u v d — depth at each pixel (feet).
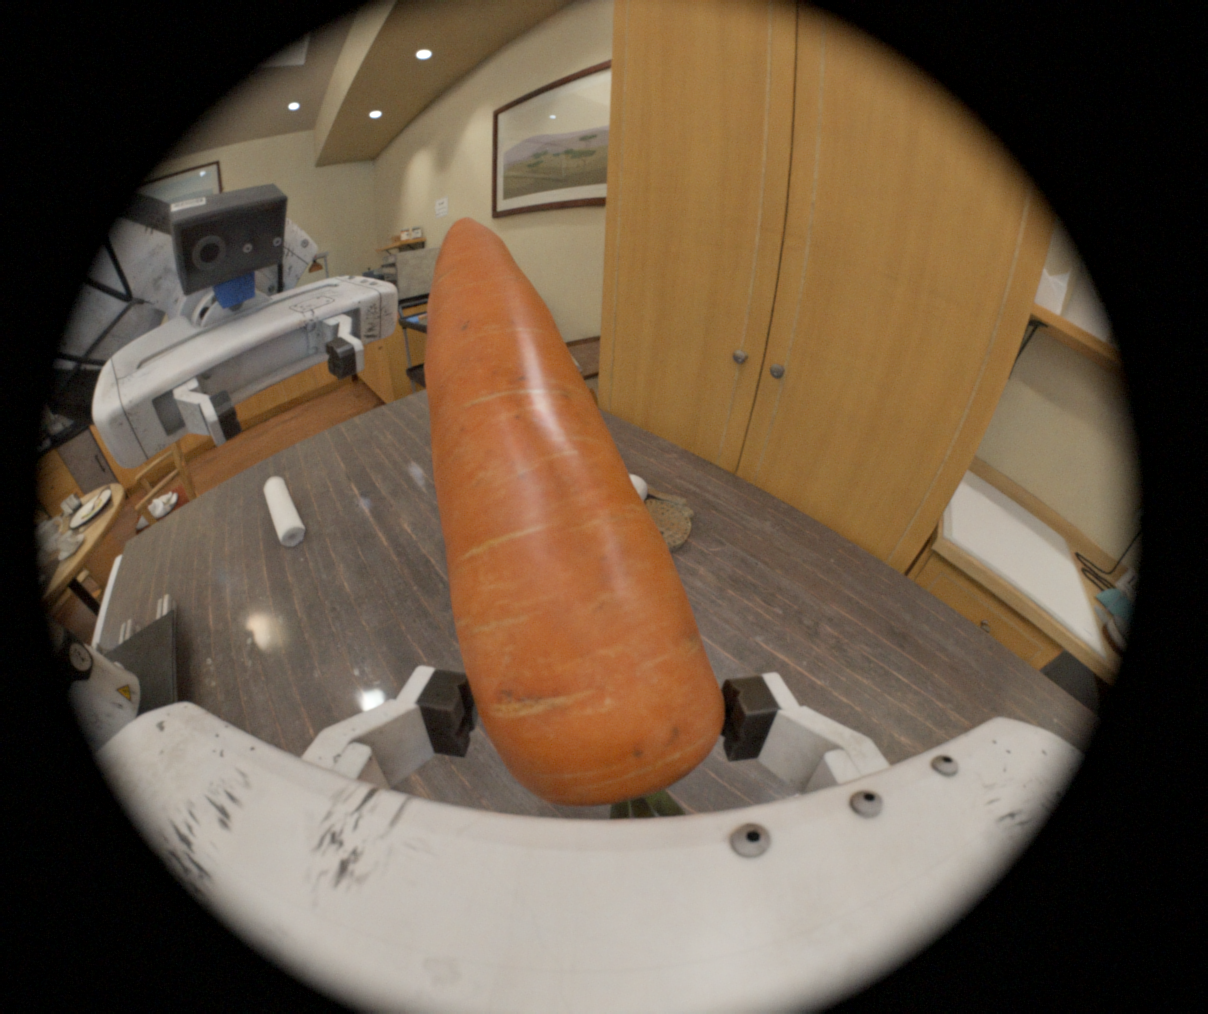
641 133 1.788
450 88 4.509
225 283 0.392
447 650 1.397
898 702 1.136
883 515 1.932
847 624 1.491
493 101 4.139
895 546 1.918
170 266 0.390
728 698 0.281
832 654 1.375
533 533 0.249
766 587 1.688
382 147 7.462
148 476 6.700
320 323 0.539
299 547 1.759
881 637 1.411
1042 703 0.871
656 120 1.652
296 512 1.883
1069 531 1.566
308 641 1.327
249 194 0.319
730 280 2.049
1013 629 1.341
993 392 1.114
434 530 1.928
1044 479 1.742
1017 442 1.899
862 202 1.183
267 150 5.561
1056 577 1.269
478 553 0.255
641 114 1.681
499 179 5.146
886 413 1.688
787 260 1.706
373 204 9.647
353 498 2.113
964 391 1.253
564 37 2.610
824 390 1.944
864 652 1.361
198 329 0.405
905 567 1.900
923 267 1.135
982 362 1.106
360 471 2.343
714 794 0.977
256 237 0.377
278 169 6.299
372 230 10.304
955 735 0.936
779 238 1.661
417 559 1.763
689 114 1.488
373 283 0.628
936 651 1.294
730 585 1.701
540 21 2.546
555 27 2.534
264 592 1.487
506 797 0.970
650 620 0.242
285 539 1.738
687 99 1.417
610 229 2.468
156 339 0.335
